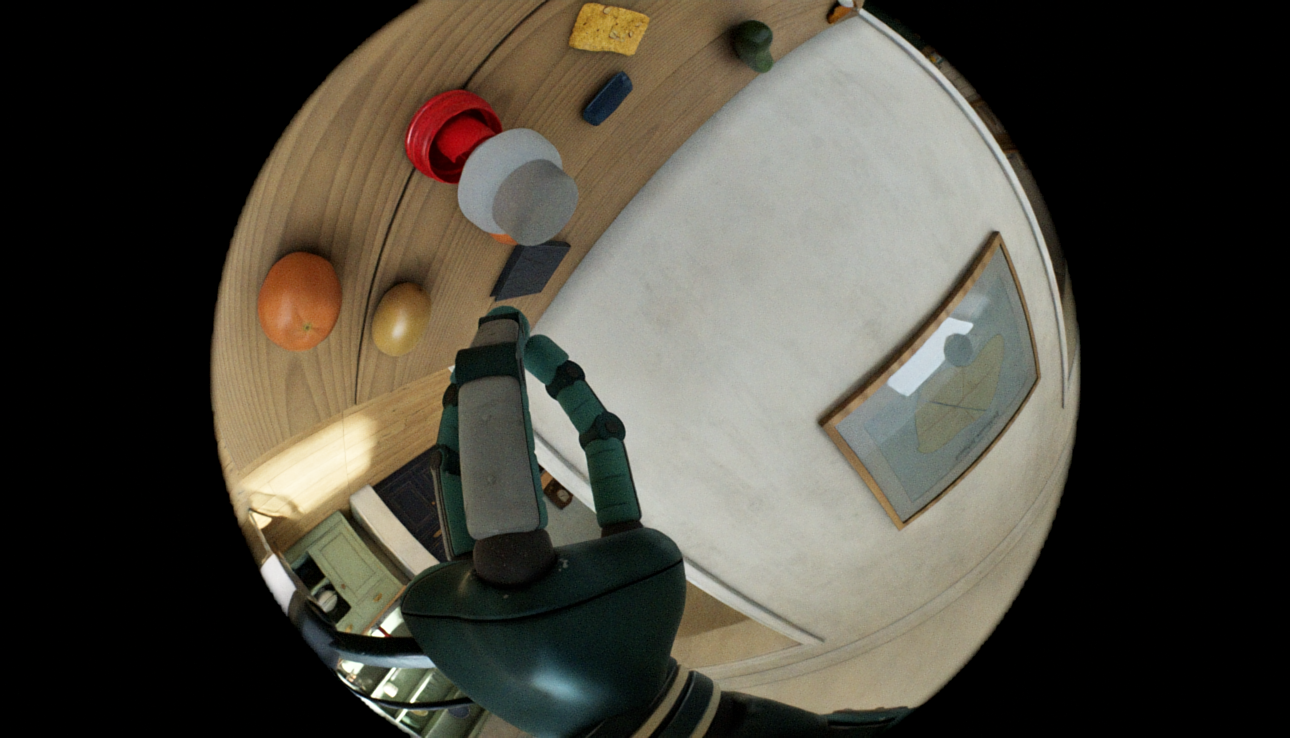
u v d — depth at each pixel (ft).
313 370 0.487
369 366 0.723
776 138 1.213
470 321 1.132
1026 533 1.017
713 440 1.868
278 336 0.247
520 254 1.007
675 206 1.476
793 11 0.531
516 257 1.016
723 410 1.787
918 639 1.635
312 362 0.472
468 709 3.463
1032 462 1.118
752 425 1.773
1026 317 0.906
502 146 0.315
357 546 4.378
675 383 1.806
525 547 0.168
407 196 0.460
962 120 0.662
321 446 3.137
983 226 0.939
